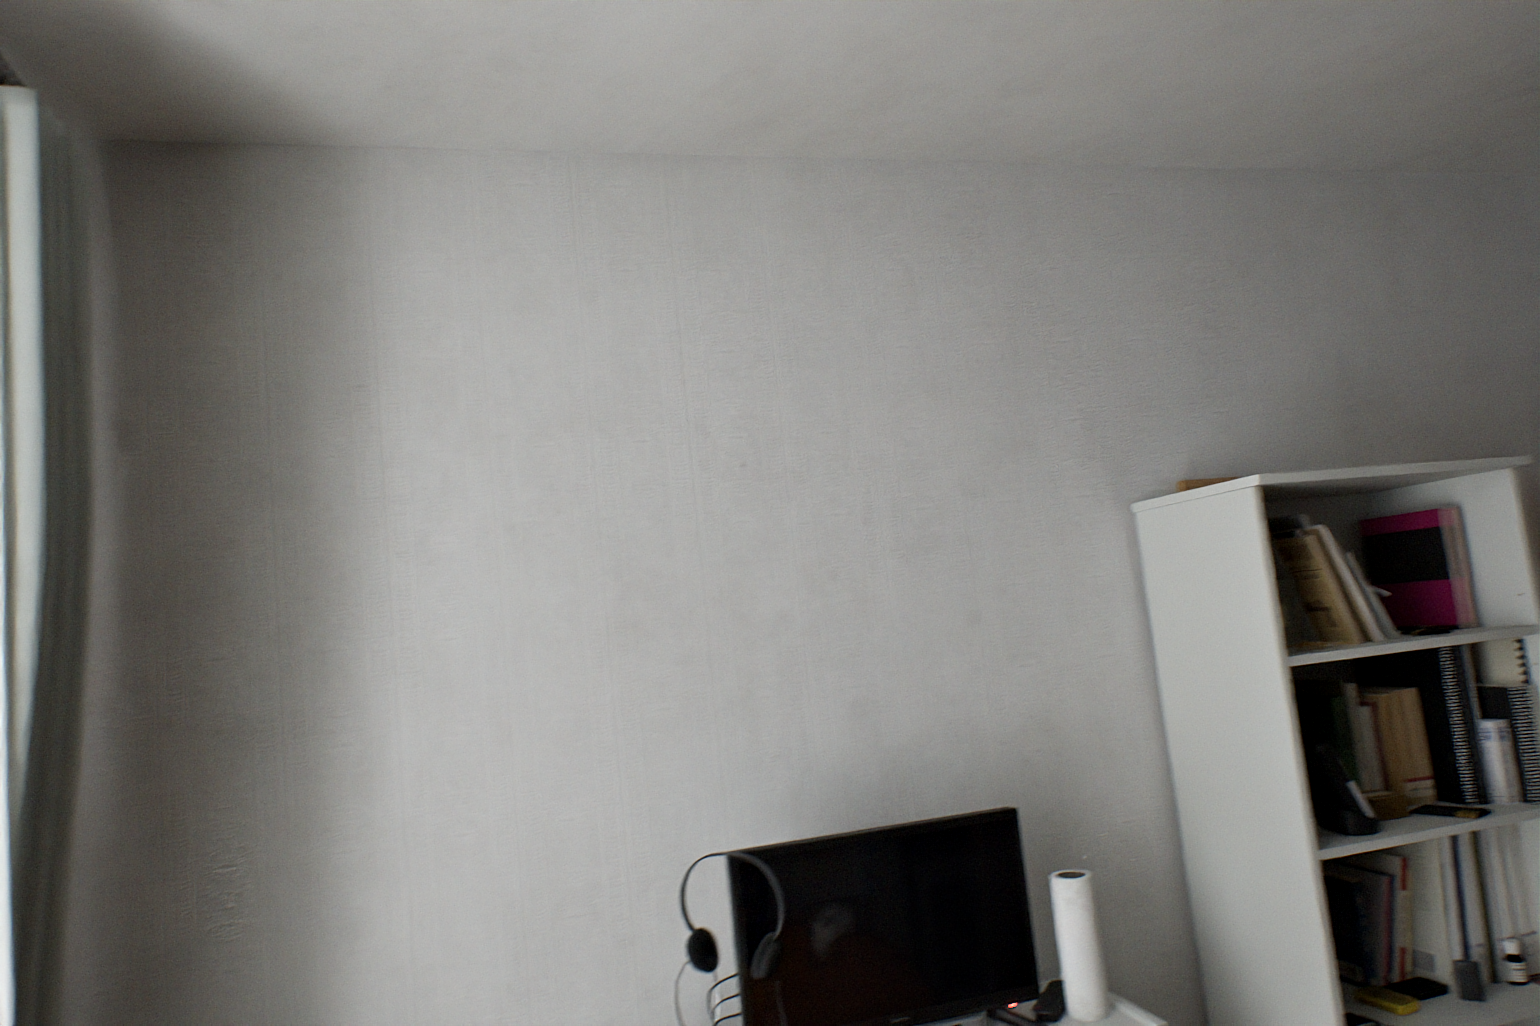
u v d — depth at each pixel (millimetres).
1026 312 2079
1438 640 1799
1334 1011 1643
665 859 1751
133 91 1553
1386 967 1880
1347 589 1855
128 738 1573
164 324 1666
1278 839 1736
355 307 1746
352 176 1775
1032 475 2032
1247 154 2199
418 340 1765
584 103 1719
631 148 1893
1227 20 1664
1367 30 1739
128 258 1666
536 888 1692
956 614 1949
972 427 2012
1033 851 1923
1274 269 2253
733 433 1886
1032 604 1993
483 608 1732
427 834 1661
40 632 1148
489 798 1693
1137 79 1827
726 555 1851
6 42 1408
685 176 1932
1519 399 2382
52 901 1183
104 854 1544
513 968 1667
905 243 2031
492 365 1791
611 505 1811
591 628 1773
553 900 1696
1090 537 2046
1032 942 1677
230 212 1716
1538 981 1837
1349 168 2334
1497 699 1892
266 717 1625
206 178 1713
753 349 1919
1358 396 2264
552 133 1808
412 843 1654
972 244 2069
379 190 1783
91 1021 1511
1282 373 2220
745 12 1510
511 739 1714
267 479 1674
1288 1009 1740
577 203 1871
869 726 1875
